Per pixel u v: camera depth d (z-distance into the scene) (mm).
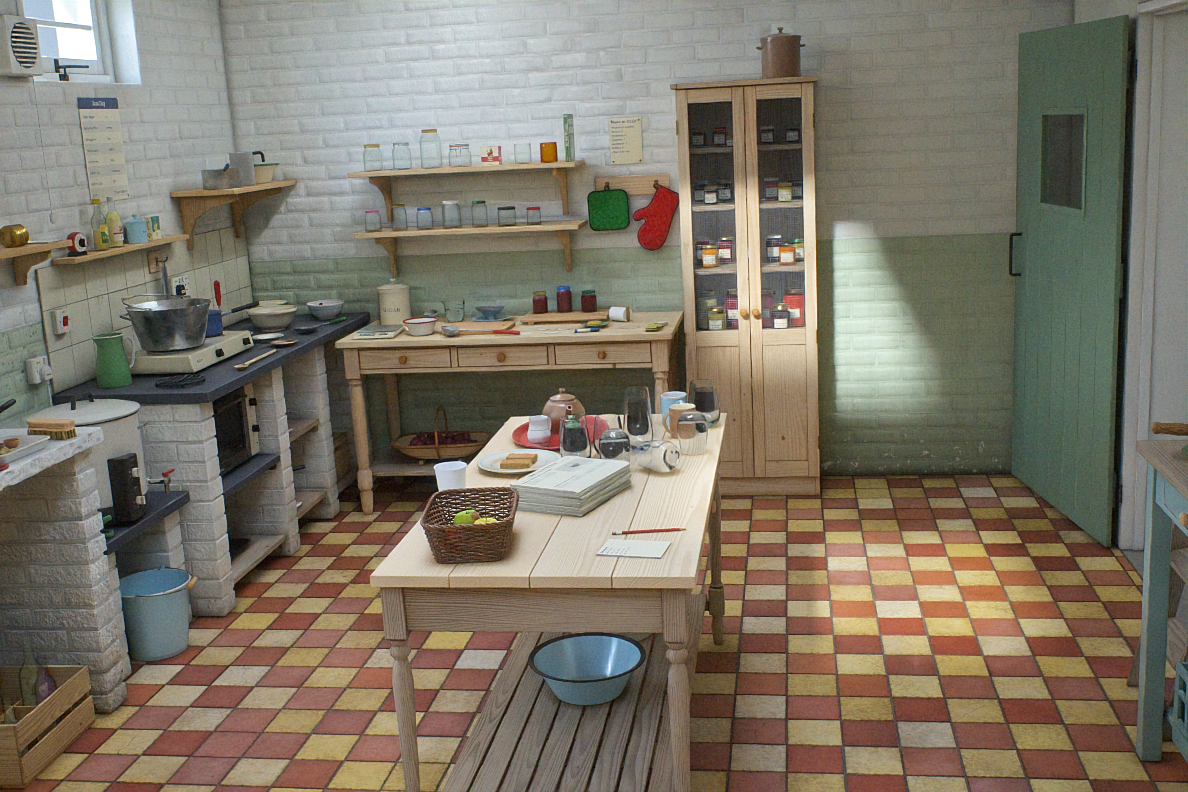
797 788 3344
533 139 6010
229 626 4664
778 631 4353
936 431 6023
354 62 6055
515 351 5631
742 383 5765
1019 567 4819
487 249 6156
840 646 4206
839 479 6074
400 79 6043
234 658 4376
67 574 3902
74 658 3964
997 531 5231
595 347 5573
